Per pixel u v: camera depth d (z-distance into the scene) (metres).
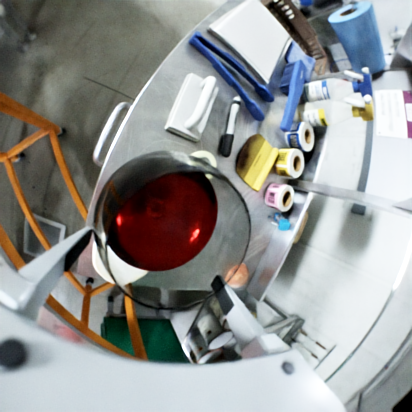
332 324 0.850
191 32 0.208
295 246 1.375
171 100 0.241
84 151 0.769
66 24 0.349
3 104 0.144
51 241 0.759
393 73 0.192
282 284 1.338
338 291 0.931
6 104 0.153
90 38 0.500
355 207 1.009
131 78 0.775
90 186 0.843
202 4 0.734
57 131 0.560
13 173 0.418
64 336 0.201
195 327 1.296
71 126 0.677
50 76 0.468
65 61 0.484
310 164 0.444
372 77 0.257
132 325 0.560
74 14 0.338
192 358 1.323
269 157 0.378
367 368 1.285
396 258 0.648
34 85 0.423
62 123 0.637
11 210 0.534
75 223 0.832
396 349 1.059
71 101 0.623
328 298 0.971
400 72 0.172
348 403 1.049
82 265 0.227
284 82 0.341
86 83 0.633
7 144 0.430
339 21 0.160
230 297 0.095
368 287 0.755
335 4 0.681
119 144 0.220
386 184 0.233
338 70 2.030
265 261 0.471
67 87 0.571
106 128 0.262
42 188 0.660
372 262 0.797
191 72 0.241
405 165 0.194
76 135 0.713
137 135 0.231
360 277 0.834
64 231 0.795
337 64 1.908
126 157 0.232
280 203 0.384
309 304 1.071
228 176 0.344
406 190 0.189
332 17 0.177
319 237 1.218
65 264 0.052
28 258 0.645
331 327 0.844
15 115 0.216
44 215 0.697
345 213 1.087
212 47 0.225
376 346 1.415
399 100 0.192
